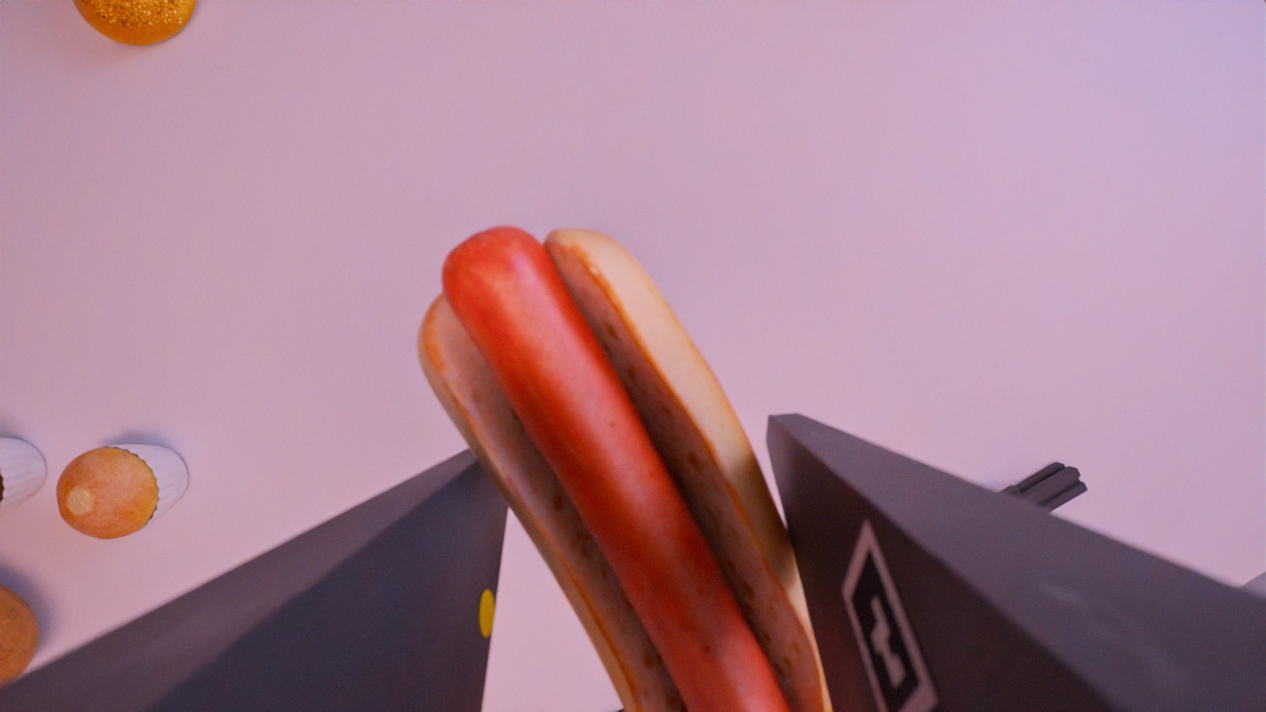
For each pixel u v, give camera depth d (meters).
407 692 0.071
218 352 0.381
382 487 0.392
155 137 0.368
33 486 0.372
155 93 0.366
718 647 0.102
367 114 0.372
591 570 0.109
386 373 0.386
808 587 0.097
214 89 0.367
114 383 0.380
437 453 0.391
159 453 0.368
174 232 0.374
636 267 0.093
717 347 0.392
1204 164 0.395
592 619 0.107
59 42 0.362
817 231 0.389
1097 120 0.390
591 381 0.092
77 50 0.362
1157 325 0.403
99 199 0.370
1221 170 0.395
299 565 0.061
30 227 0.370
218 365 0.381
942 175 0.389
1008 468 0.407
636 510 0.097
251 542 0.392
